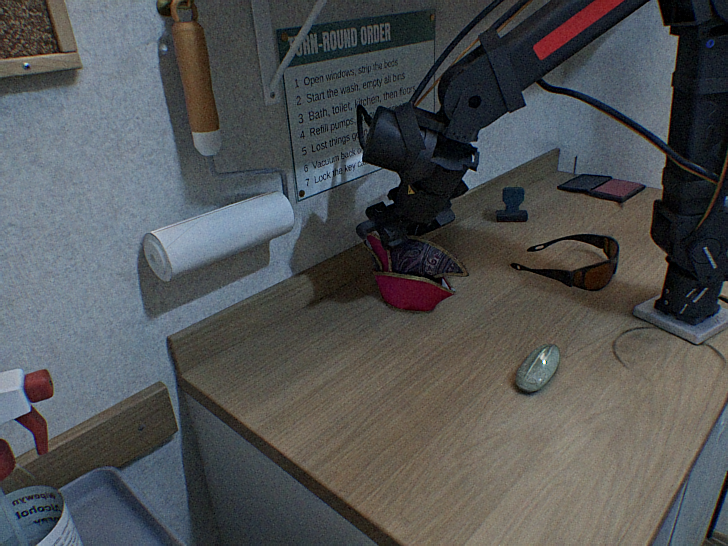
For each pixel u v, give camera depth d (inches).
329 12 27.10
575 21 20.94
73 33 19.33
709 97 22.22
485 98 21.76
